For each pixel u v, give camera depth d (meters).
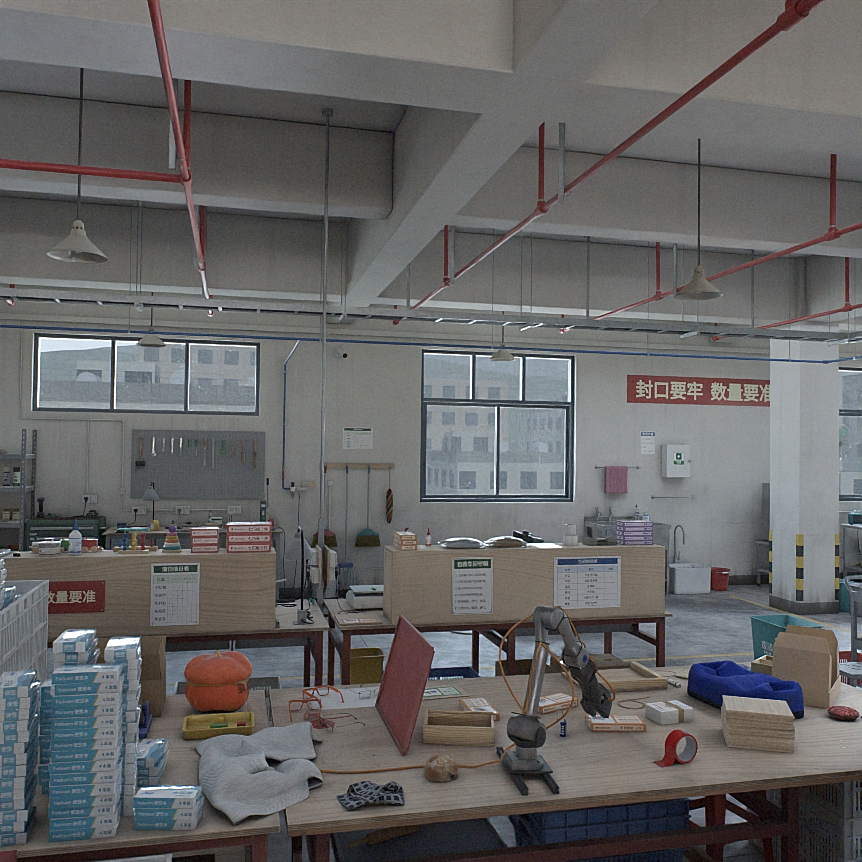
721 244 6.245
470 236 7.997
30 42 2.913
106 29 2.815
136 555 4.138
